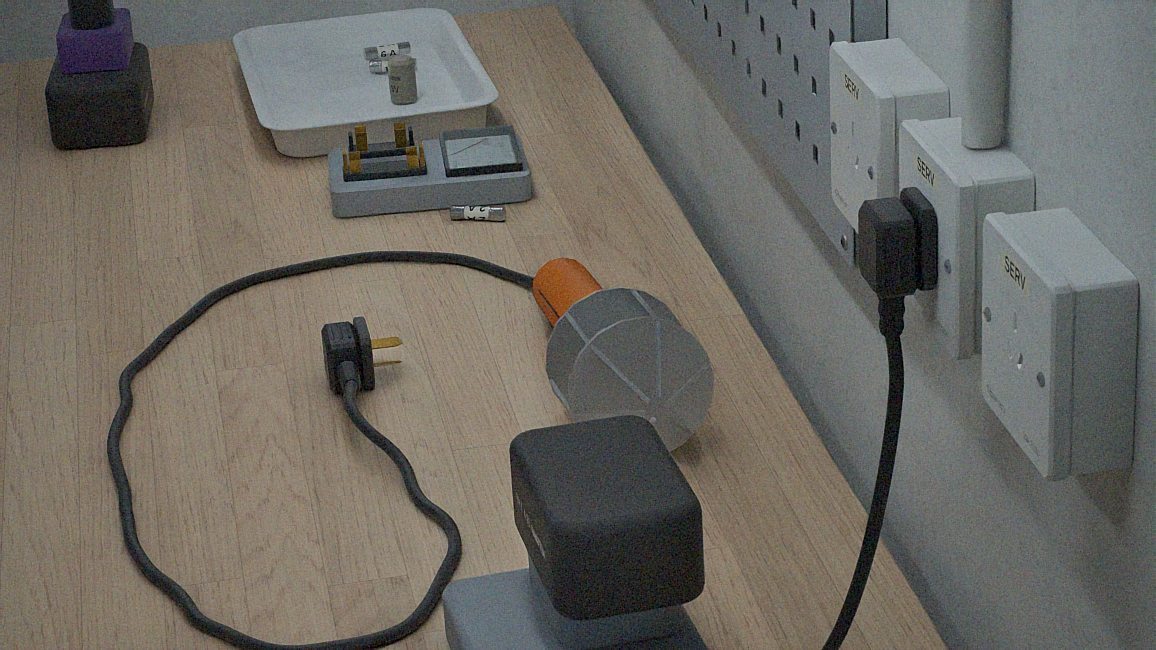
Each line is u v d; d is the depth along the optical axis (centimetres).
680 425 145.1
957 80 122.7
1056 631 118.2
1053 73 109.4
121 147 200.5
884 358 142.0
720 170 178.7
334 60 216.5
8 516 146.1
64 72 201.3
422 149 184.9
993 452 124.3
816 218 144.4
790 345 164.1
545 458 124.6
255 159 196.5
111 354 165.4
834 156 132.7
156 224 185.4
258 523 143.7
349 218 184.5
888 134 124.2
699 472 146.4
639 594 120.1
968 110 115.5
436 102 205.5
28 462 152.1
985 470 126.0
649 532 119.0
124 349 166.0
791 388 165.3
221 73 215.6
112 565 140.3
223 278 175.7
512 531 141.3
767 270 168.0
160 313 170.9
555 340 150.2
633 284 171.1
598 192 186.5
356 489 146.8
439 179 184.3
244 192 190.3
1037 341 104.2
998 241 107.6
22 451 153.4
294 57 217.1
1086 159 106.7
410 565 138.5
